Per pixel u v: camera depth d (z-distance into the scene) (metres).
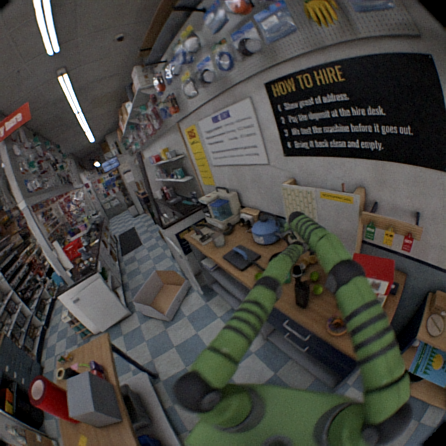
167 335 1.861
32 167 1.446
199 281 2.559
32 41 0.395
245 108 1.141
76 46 0.880
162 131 2.597
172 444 0.645
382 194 0.667
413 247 0.577
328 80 0.597
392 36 0.186
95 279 1.955
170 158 2.483
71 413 0.361
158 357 1.609
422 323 0.407
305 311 0.800
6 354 0.863
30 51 0.484
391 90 0.373
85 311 1.807
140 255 3.829
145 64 1.383
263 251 1.340
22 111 0.798
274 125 1.047
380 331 0.220
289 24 0.425
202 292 2.175
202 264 2.179
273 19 0.412
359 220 0.768
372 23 0.207
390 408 0.094
